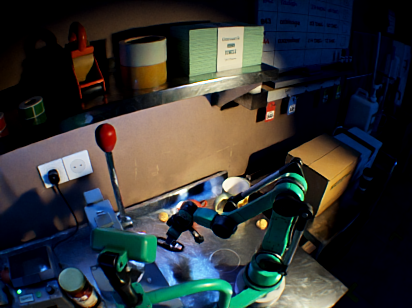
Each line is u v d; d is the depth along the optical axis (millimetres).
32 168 659
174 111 866
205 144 1014
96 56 634
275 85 930
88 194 560
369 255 1652
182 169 1009
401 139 1709
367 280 1459
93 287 632
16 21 448
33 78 554
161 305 640
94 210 527
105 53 645
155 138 874
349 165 970
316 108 1347
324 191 908
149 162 906
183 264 783
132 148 841
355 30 1249
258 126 1138
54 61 570
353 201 1049
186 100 871
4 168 597
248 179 1159
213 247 844
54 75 585
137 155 865
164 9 672
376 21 1243
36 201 709
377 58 1432
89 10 557
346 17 1119
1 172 594
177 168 993
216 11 763
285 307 639
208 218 614
